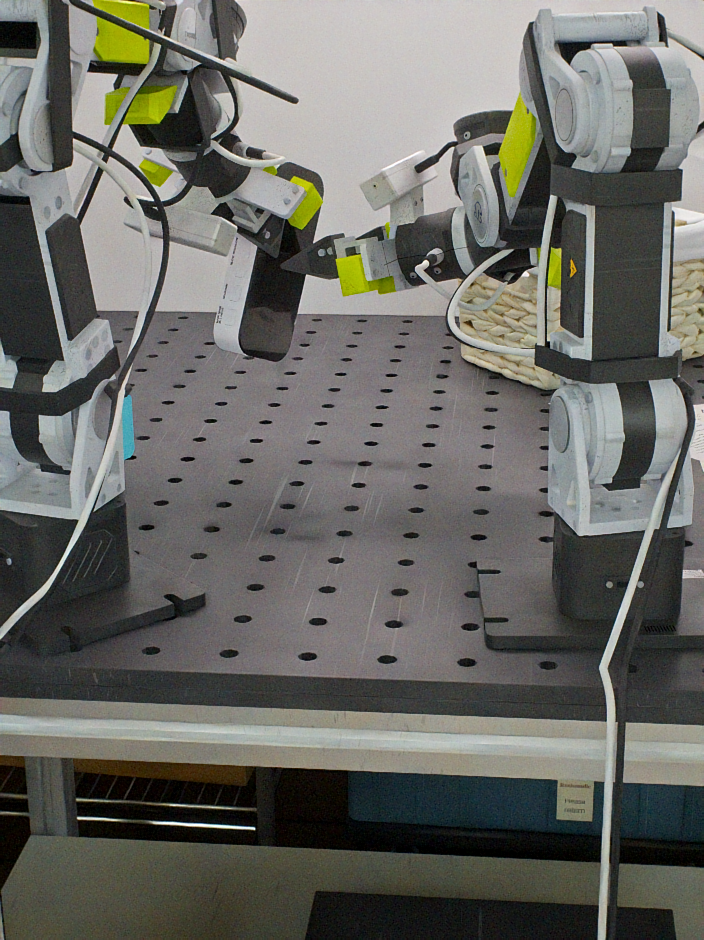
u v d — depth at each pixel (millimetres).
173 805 2325
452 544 1239
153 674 1049
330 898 1730
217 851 2055
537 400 1575
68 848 2064
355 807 2295
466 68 1784
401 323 1849
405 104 1803
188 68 1176
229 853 2050
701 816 2228
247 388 1621
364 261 1269
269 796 2290
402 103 1803
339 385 1627
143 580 1158
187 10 1162
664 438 1064
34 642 1069
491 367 1657
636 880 1987
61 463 1118
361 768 1068
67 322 1078
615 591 1083
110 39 1084
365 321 1867
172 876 2004
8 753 1092
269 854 2047
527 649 1071
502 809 2265
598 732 1042
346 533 1269
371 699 1040
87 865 2028
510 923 1686
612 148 1004
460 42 1776
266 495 1341
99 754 1085
